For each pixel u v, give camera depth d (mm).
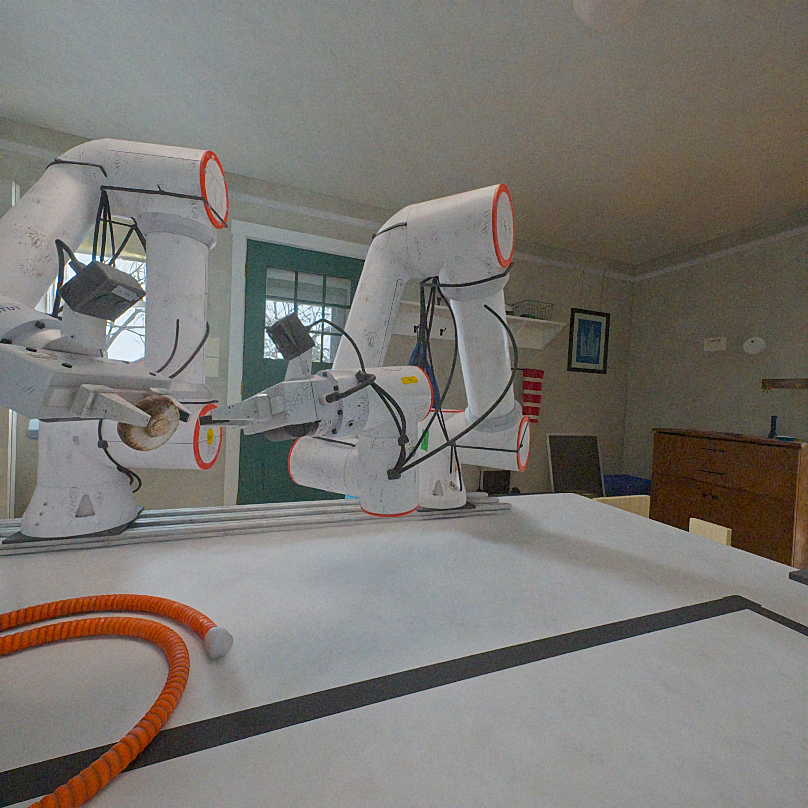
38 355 283
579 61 1588
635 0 1203
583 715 331
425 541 700
